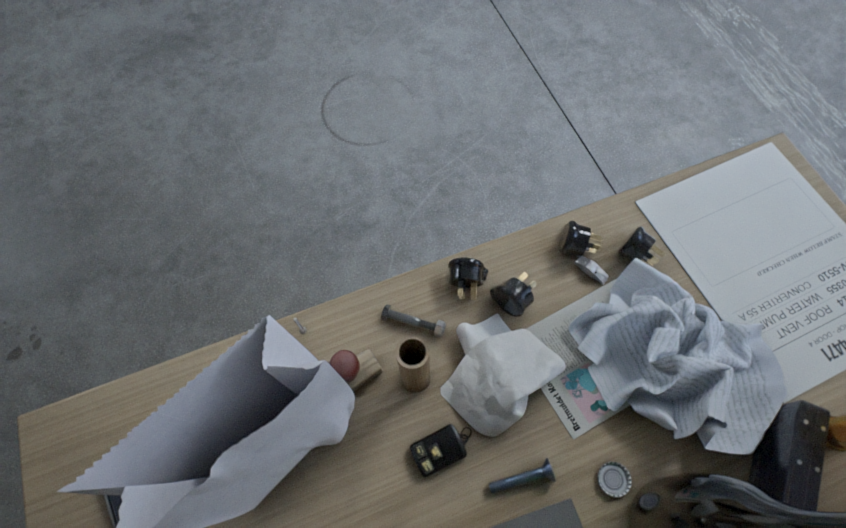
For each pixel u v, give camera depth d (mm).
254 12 2176
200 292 1668
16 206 1803
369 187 1824
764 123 1923
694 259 652
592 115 1944
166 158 1880
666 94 1982
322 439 499
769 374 580
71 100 1992
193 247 1734
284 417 337
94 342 1604
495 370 556
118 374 1563
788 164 708
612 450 563
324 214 1781
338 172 1850
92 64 2066
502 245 664
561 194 1806
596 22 2138
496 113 1952
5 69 2059
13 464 1462
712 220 674
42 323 1630
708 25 2127
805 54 2059
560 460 559
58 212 1792
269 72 2042
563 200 1796
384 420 578
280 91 2003
